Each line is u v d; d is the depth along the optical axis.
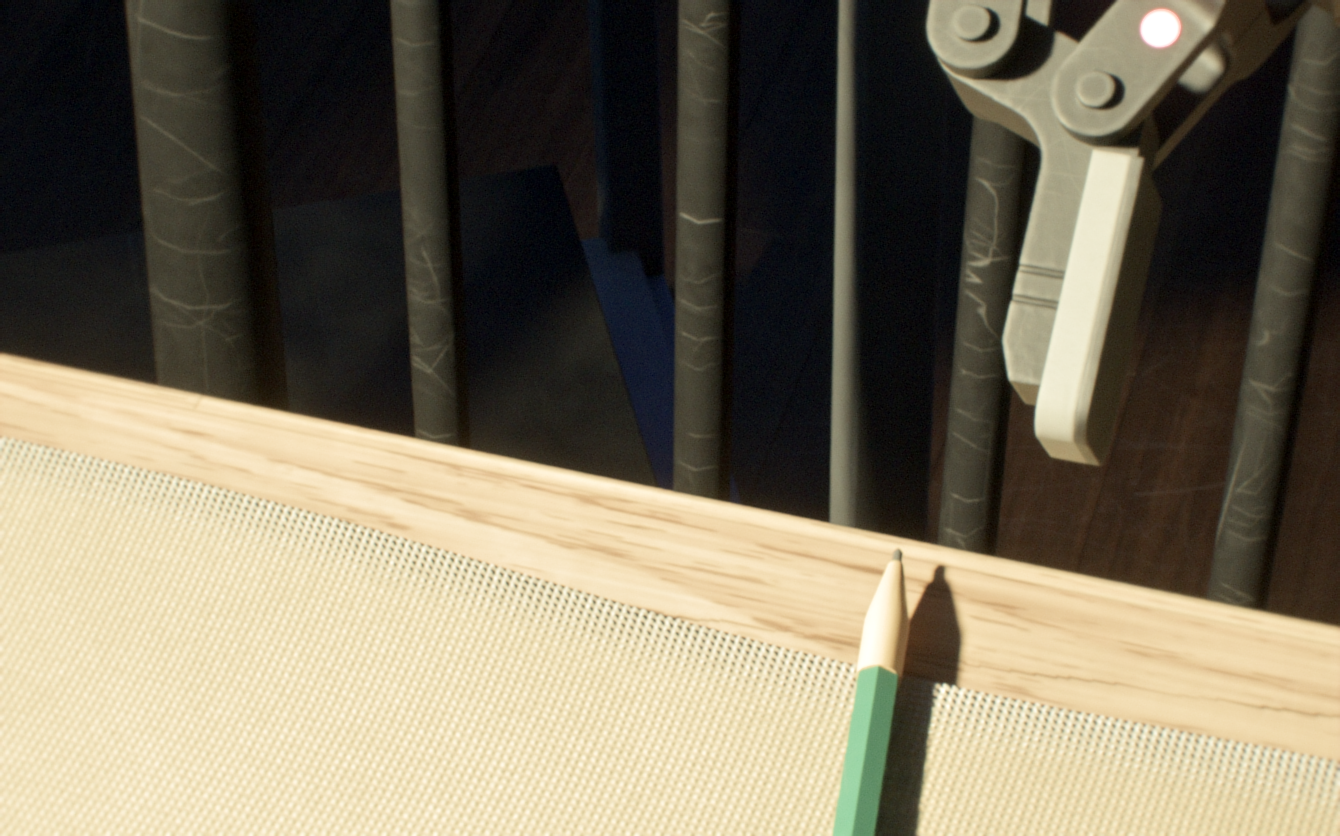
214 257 0.758
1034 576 0.556
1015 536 1.602
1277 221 0.699
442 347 0.771
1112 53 0.421
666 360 1.478
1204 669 0.540
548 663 0.539
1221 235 1.761
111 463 0.575
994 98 0.429
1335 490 1.621
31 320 1.354
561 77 1.869
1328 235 0.702
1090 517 1.610
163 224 0.756
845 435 1.056
